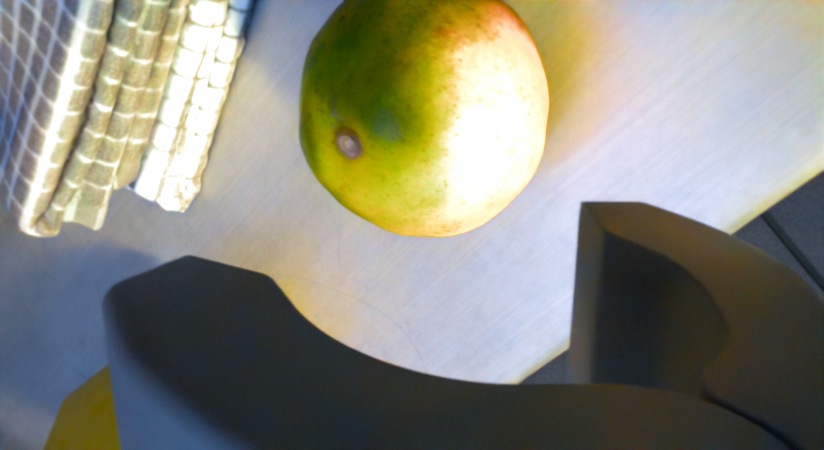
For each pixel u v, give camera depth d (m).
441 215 0.331
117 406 0.182
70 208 0.415
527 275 0.385
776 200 0.334
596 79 0.348
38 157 0.381
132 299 0.175
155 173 0.422
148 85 0.391
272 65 0.413
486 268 0.393
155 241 0.478
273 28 0.407
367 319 0.430
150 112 0.399
